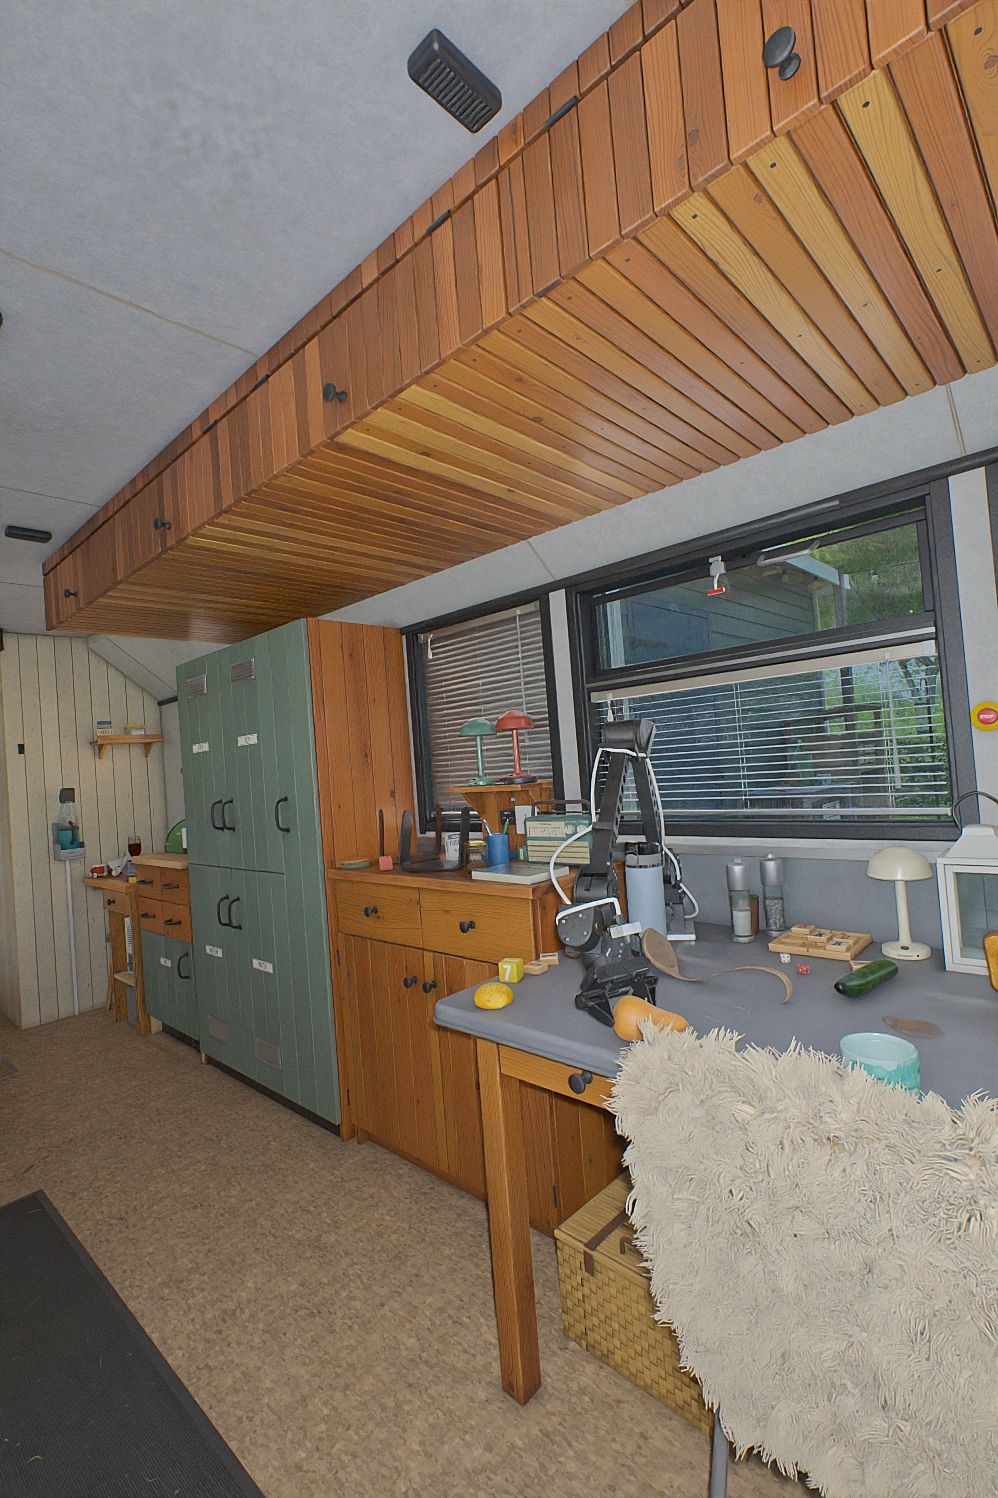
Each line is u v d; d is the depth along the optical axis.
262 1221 1.862
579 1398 1.278
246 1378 1.375
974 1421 0.615
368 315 1.181
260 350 1.423
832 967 1.340
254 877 2.543
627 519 1.784
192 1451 1.227
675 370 1.149
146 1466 1.206
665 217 0.822
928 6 0.613
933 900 1.418
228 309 1.292
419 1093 1.959
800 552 1.578
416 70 0.851
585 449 1.422
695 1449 1.169
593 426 1.322
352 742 2.366
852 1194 0.672
